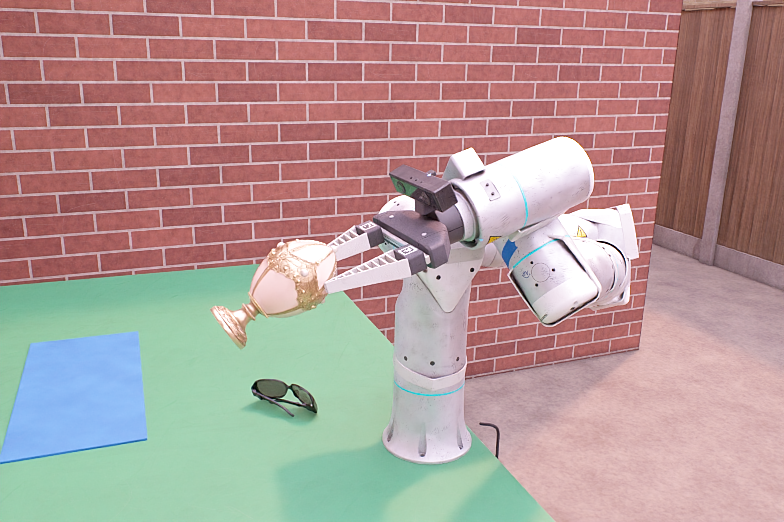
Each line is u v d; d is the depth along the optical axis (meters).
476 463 1.209
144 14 2.414
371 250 2.977
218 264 2.746
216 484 1.137
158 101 2.505
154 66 2.469
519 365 3.445
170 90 2.510
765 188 4.751
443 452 1.209
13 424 1.295
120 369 1.520
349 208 2.888
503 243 1.028
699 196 5.280
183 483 1.138
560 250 0.994
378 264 0.859
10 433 1.265
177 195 2.617
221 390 1.446
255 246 2.782
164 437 1.270
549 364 3.515
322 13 2.636
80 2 2.333
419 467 1.194
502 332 3.352
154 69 2.472
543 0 2.963
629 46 3.185
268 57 2.606
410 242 0.880
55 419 1.315
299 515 1.066
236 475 1.162
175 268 2.688
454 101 2.935
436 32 2.824
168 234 2.644
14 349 1.618
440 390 1.185
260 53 2.592
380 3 2.708
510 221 0.920
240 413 1.357
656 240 5.729
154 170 2.563
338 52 2.698
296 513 1.071
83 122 2.433
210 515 1.062
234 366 1.554
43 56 2.335
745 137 4.859
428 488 1.138
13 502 1.084
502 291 3.287
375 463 1.203
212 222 2.693
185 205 2.638
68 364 1.539
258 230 2.770
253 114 2.642
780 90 4.579
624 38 3.164
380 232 0.939
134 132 2.503
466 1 2.836
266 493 1.117
